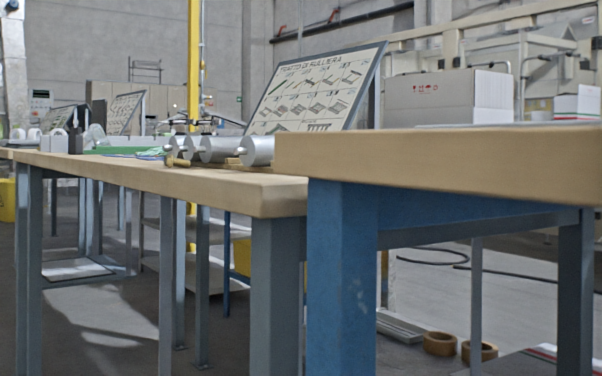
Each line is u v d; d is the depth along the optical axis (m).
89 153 1.385
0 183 5.684
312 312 0.475
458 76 1.395
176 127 11.470
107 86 10.693
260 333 0.587
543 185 0.284
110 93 10.726
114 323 2.580
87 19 13.076
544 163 0.284
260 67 15.127
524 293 3.146
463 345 1.740
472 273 0.843
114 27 13.422
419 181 0.354
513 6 9.218
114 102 3.050
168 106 11.370
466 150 0.324
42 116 8.047
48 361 2.134
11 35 6.183
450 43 5.170
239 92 15.308
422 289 3.215
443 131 0.338
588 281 0.905
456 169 0.330
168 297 1.008
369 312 0.464
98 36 13.218
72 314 2.706
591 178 0.264
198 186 0.628
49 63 12.630
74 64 12.927
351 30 12.629
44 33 12.566
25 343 1.965
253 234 0.600
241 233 3.033
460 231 0.739
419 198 0.510
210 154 0.756
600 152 0.261
